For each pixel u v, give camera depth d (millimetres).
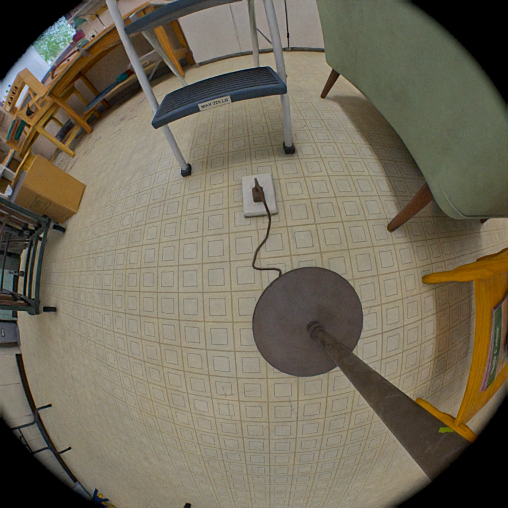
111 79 857
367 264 333
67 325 460
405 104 151
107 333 408
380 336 284
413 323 268
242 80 252
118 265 460
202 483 200
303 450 225
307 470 190
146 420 308
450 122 77
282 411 278
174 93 299
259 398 298
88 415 324
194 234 430
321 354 282
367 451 172
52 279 564
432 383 190
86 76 645
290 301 323
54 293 533
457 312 225
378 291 312
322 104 493
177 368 348
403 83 122
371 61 155
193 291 392
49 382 410
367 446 181
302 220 388
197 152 514
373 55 136
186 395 324
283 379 304
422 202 220
